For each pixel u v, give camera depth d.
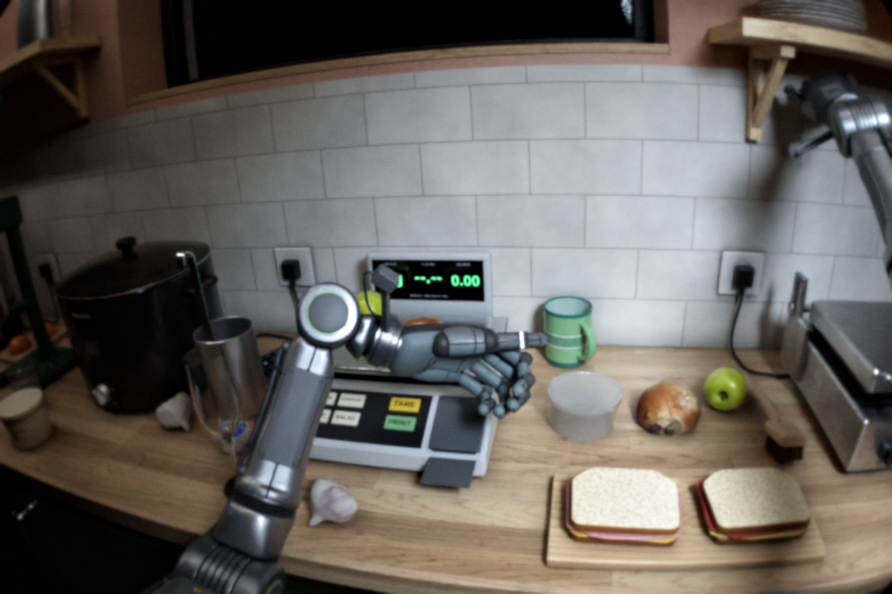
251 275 1.163
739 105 0.826
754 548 0.524
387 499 0.690
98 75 1.065
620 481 0.622
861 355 0.600
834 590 0.462
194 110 1.042
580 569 0.557
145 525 0.659
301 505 0.683
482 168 0.970
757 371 0.889
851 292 0.893
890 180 0.435
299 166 1.042
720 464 0.691
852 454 0.589
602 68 0.859
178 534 0.644
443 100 0.937
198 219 1.139
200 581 0.466
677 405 0.759
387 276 0.551
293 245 1.112
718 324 0.982
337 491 0.632
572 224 0.974
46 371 1.017
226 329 0.919
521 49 0.882
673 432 0.756
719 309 0.971
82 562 0.787
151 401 0.885
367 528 0.642
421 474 0.735
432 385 0.807
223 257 1.162
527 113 0.916
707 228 0.921
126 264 0.874
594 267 0.996
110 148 1.121
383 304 0.576
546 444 0.778
